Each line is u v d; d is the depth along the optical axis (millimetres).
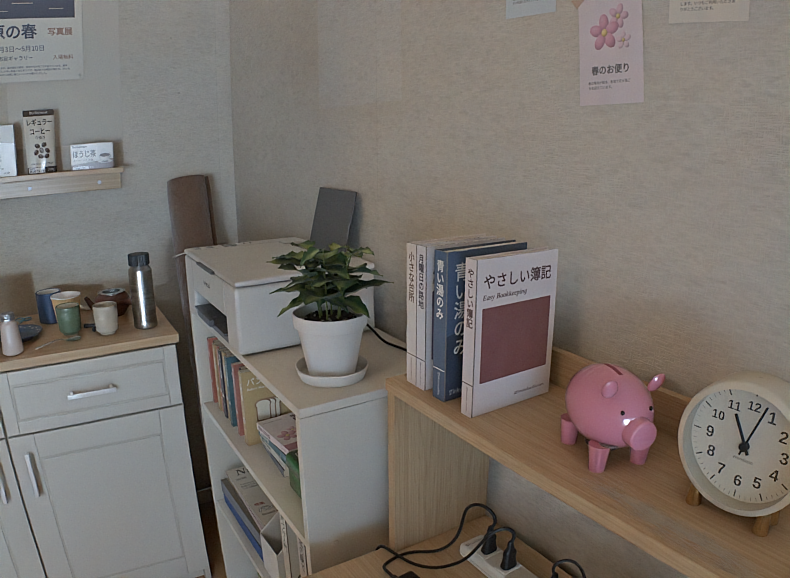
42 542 1447
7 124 1596
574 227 788
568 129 770
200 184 1828
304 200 1534
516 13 811
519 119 846
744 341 593
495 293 690
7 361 1335
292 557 1136
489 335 699
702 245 626
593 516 528
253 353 1106
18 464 1381
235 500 1447
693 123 611
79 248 1793
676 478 559
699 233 627
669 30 613
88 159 1668
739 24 540
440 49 975
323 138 1394
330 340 934
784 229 539
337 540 966
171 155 1890
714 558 434
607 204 735
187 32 1825
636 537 485
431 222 1071
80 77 1680
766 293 565
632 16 650
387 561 871
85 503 1498
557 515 883
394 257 1195
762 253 564
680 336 666
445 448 907
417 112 1059
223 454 1550
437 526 937
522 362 740
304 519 934
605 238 745
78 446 1462
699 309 639
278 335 1109
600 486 555
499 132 886
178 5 1789
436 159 1031
